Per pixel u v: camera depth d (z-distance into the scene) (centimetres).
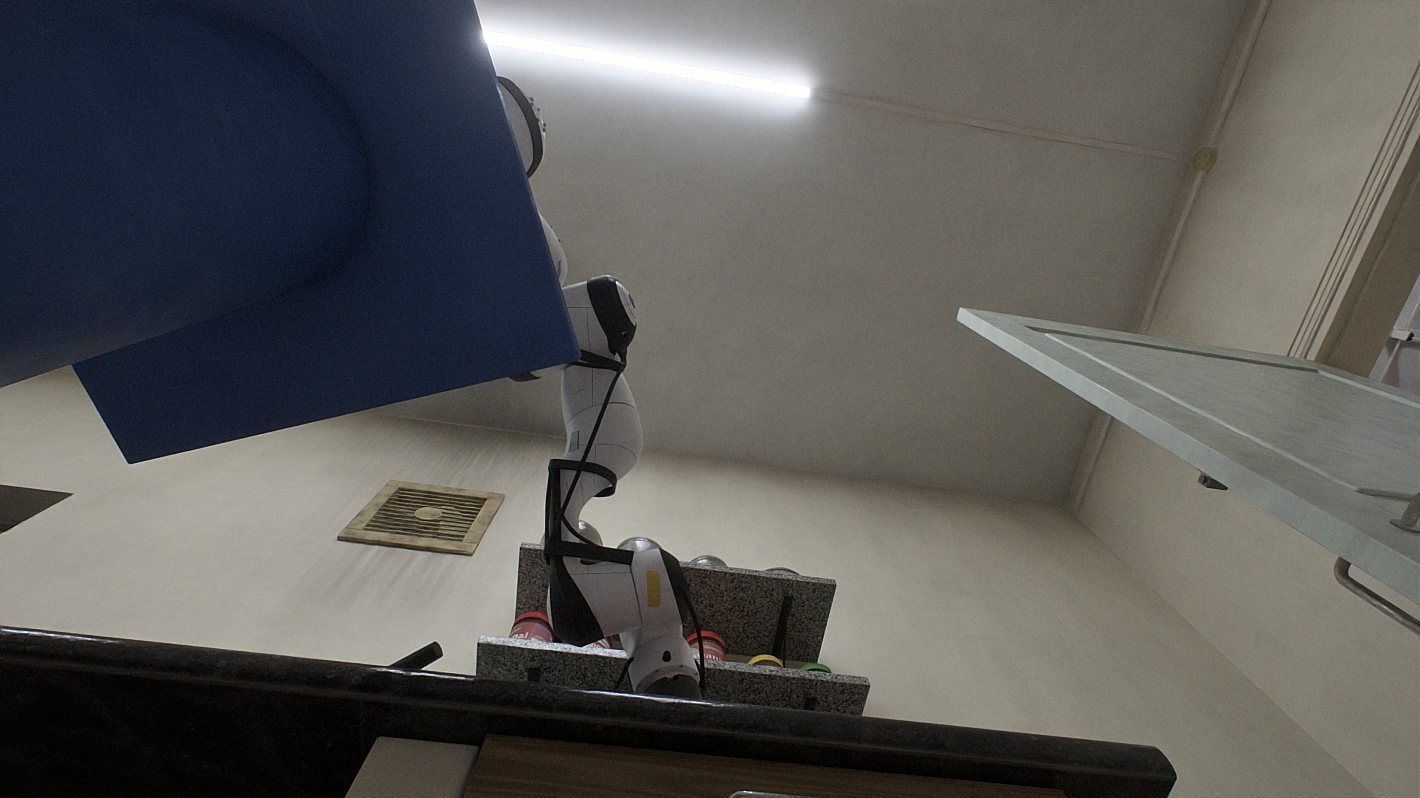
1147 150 232.4
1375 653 155.5
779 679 126.0
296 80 39.1
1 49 21.9
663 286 244.9
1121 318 253.4
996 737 60.3
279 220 35.8
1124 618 205.0
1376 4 176.0
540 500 217.1
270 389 49.8
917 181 235.0
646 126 226.8
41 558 157.0
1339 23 185.6
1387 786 149.5
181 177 28.4
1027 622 195.0
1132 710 166.3
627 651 97.4
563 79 221.4
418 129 44.1
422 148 44.5
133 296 27.8
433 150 44.6
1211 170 224.0
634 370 255.3
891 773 58.0
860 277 245.7
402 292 47.7
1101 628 198.0
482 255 46.9
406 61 42.8
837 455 269.3
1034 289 248.8
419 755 54.5
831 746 57.5
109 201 25.0
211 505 186.8
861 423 264.9
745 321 250.1
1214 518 204.3
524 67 219.9
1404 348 260.3
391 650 147.2
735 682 126.0
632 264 242.0
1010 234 241.9
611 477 100.2
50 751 55.6
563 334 49.0
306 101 38.9
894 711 153.5
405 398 50.3
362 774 52.2
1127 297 250.7
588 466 98.7
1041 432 268.2
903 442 268.1
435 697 55.2
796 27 218.0
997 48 221.6
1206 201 224.4
